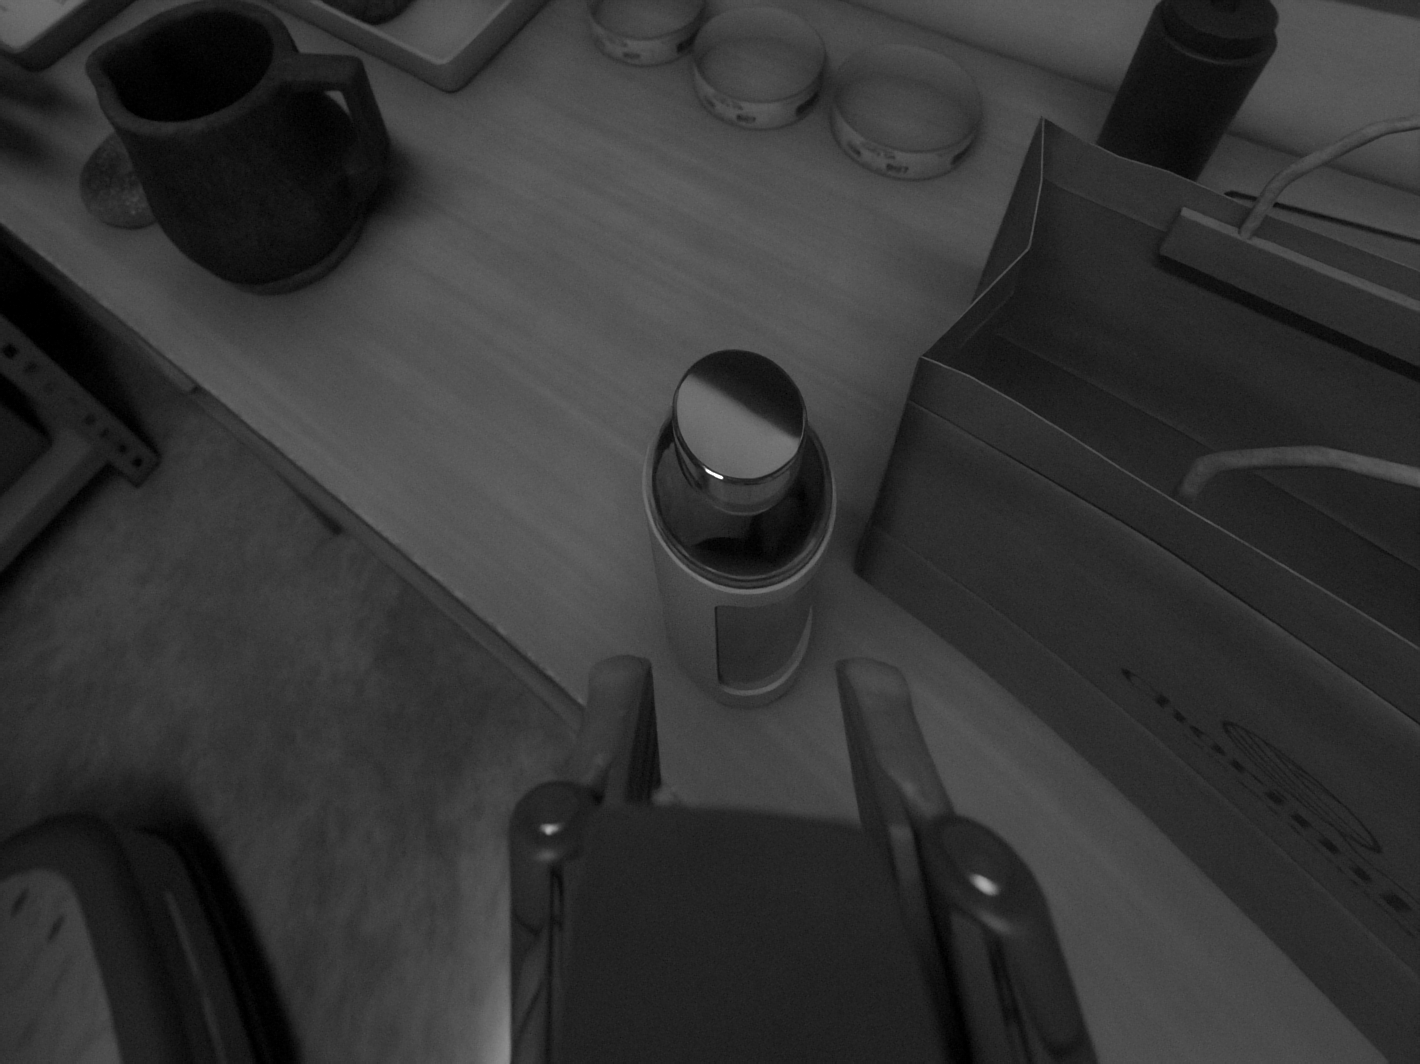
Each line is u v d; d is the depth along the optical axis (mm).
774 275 599
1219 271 361
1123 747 399
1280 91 604
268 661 1216
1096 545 319
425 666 1190
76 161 736
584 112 712
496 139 703
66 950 900
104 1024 874
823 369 554
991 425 314
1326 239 331
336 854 1096
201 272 651
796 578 322
